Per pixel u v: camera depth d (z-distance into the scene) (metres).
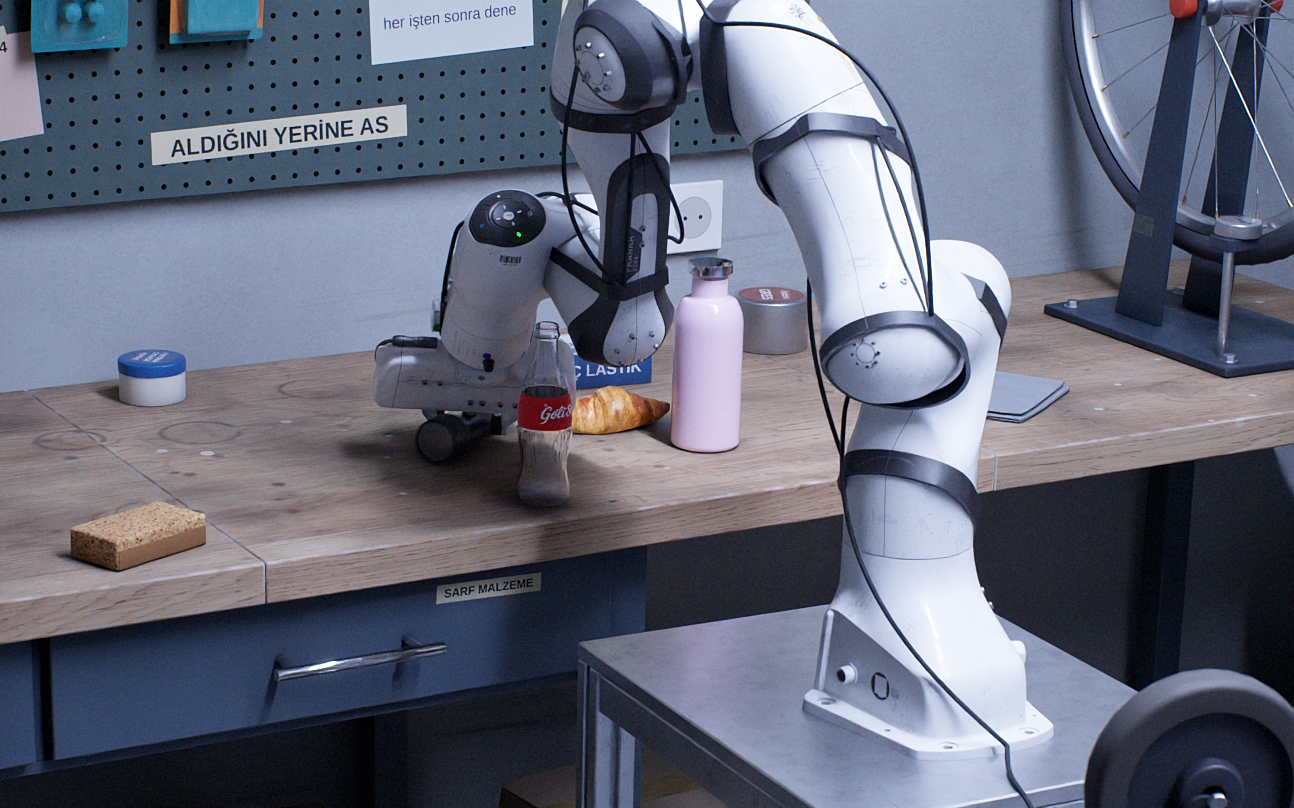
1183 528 4.060
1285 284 4.148
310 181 3.341
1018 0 3.800
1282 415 3.305
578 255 2.886
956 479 2.530
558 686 3.701
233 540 2.779
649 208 2.773
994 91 3.816
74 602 2.630
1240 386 3.403
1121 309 3.666
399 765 3.525
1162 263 3.590
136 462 3.003
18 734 2.670
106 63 3.187
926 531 2.536
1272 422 3.299
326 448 3.069
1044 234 3.912
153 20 3.202
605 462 3.048
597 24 2.542
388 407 3.034
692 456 3.077
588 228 2.900
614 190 2.749
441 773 3.645
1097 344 3.571
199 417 3.166
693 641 2.747
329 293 3.414
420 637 2.857
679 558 3.745
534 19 3.433
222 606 2.704
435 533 2.811
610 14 2.538
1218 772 1.786
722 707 2.590
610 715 2.698
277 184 3.322
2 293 3.216
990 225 3.864
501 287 2.866
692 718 2.563
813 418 3.226
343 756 3.570
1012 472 3.129
